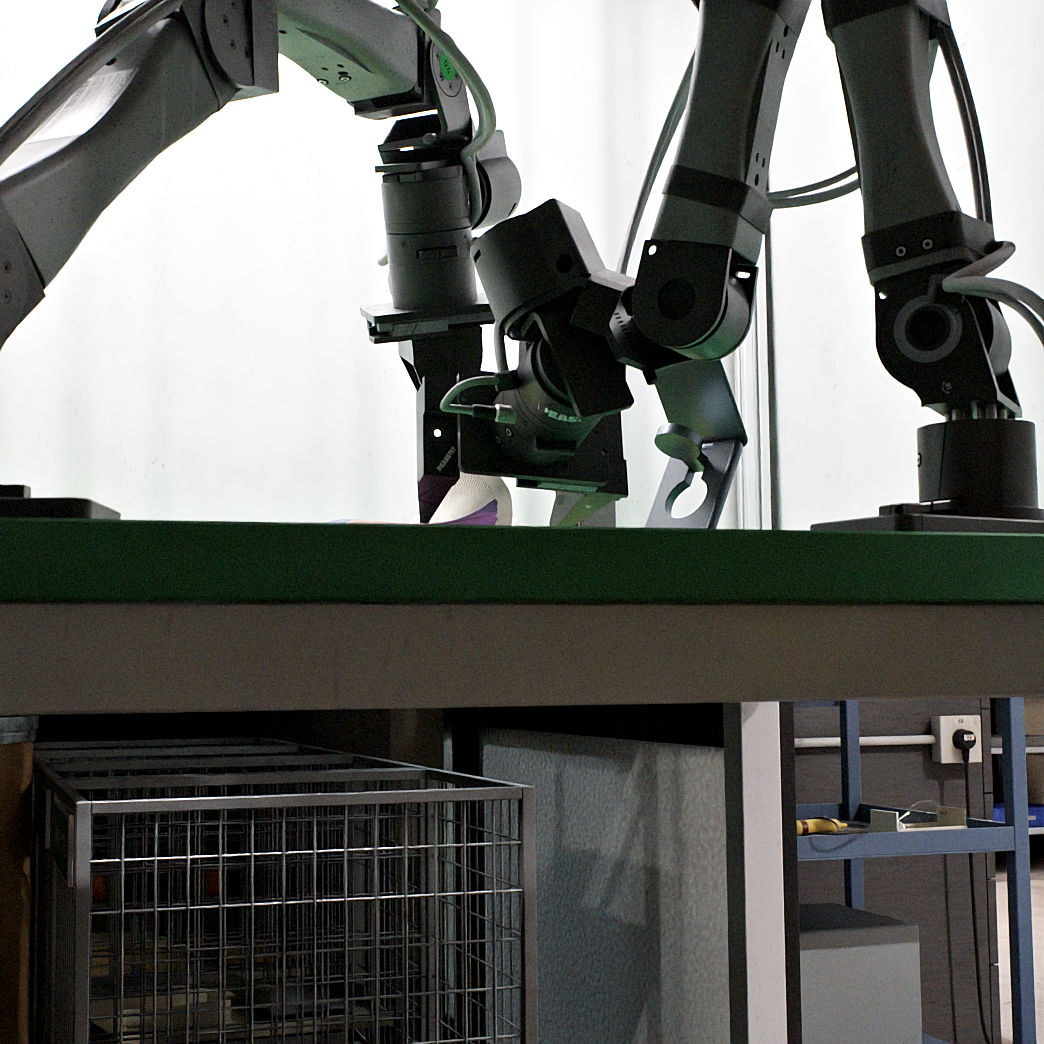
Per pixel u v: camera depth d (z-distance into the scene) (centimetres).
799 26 103.3
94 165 86.1
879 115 96.0
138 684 74.2
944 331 93.0
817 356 195.7
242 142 189.9
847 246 185.3
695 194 100.2
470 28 198.7
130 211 184.9
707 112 100.3
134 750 317.9
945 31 100.3
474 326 122.6
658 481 201.6
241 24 97.2
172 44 92.4
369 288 192.4
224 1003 229.0
